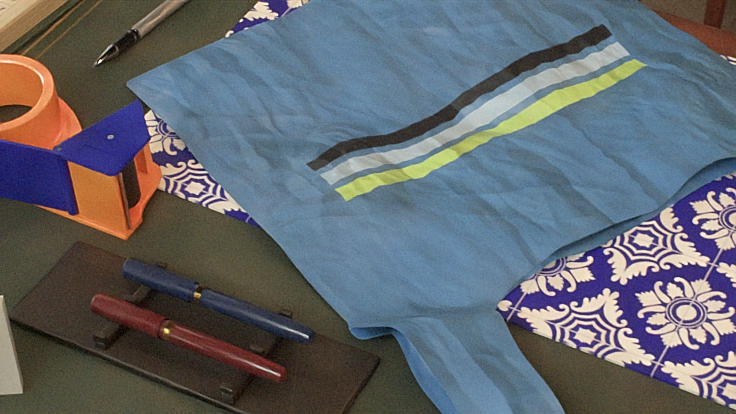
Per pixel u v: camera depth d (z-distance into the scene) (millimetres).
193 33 1171
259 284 989
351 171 1035
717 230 1014
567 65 1118
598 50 1135
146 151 1041
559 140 1071
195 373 930
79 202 1019
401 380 932
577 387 927
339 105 1101
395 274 986
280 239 1000
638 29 1154
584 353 945
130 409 919
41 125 1052
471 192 1030
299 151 1062
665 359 938
